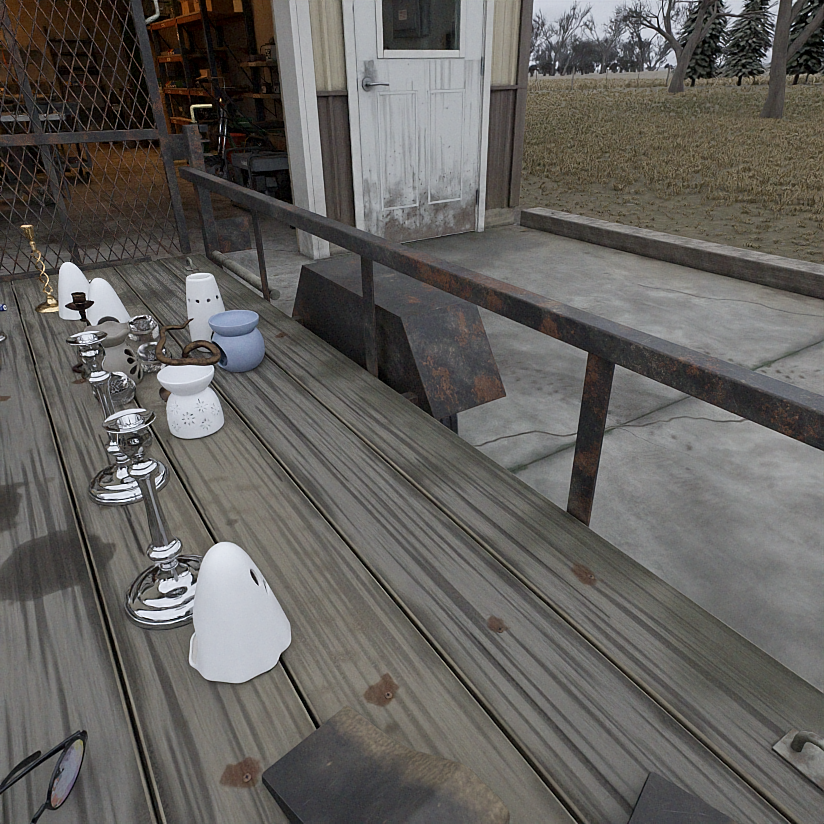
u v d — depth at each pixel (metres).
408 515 0.882
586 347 0.735
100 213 5.260
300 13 3.250
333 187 3.751
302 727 0.597
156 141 11.173
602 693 0.626
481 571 0.780
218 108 7.243
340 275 1.486
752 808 0.530
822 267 3.104
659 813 0.503
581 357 2.463
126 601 0.732
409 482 0.965
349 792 0.504
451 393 1.248
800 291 3.096
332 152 3.651
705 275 3.412
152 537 0.703
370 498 0.919
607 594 0.742
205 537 0.846
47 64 10.724
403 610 0.735
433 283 0.973
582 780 0.550
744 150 8.034
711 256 3.433
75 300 1.273
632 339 0.680
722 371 0.604
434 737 0.588
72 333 1.537
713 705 0.613
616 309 2.955
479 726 0.597
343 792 0.507
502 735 0.589
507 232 4.434
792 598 1.328
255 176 5.019
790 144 8.151
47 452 1.048
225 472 0.987
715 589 1.352
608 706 0.613
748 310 2.907
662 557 1.443
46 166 1.901
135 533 0.856
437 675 0.647
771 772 0.555
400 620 0.713
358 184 3.799
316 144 3.568
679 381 0.639
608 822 0.520
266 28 6.853
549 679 0.641
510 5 3.925
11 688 0.645
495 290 0.849
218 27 7.863
